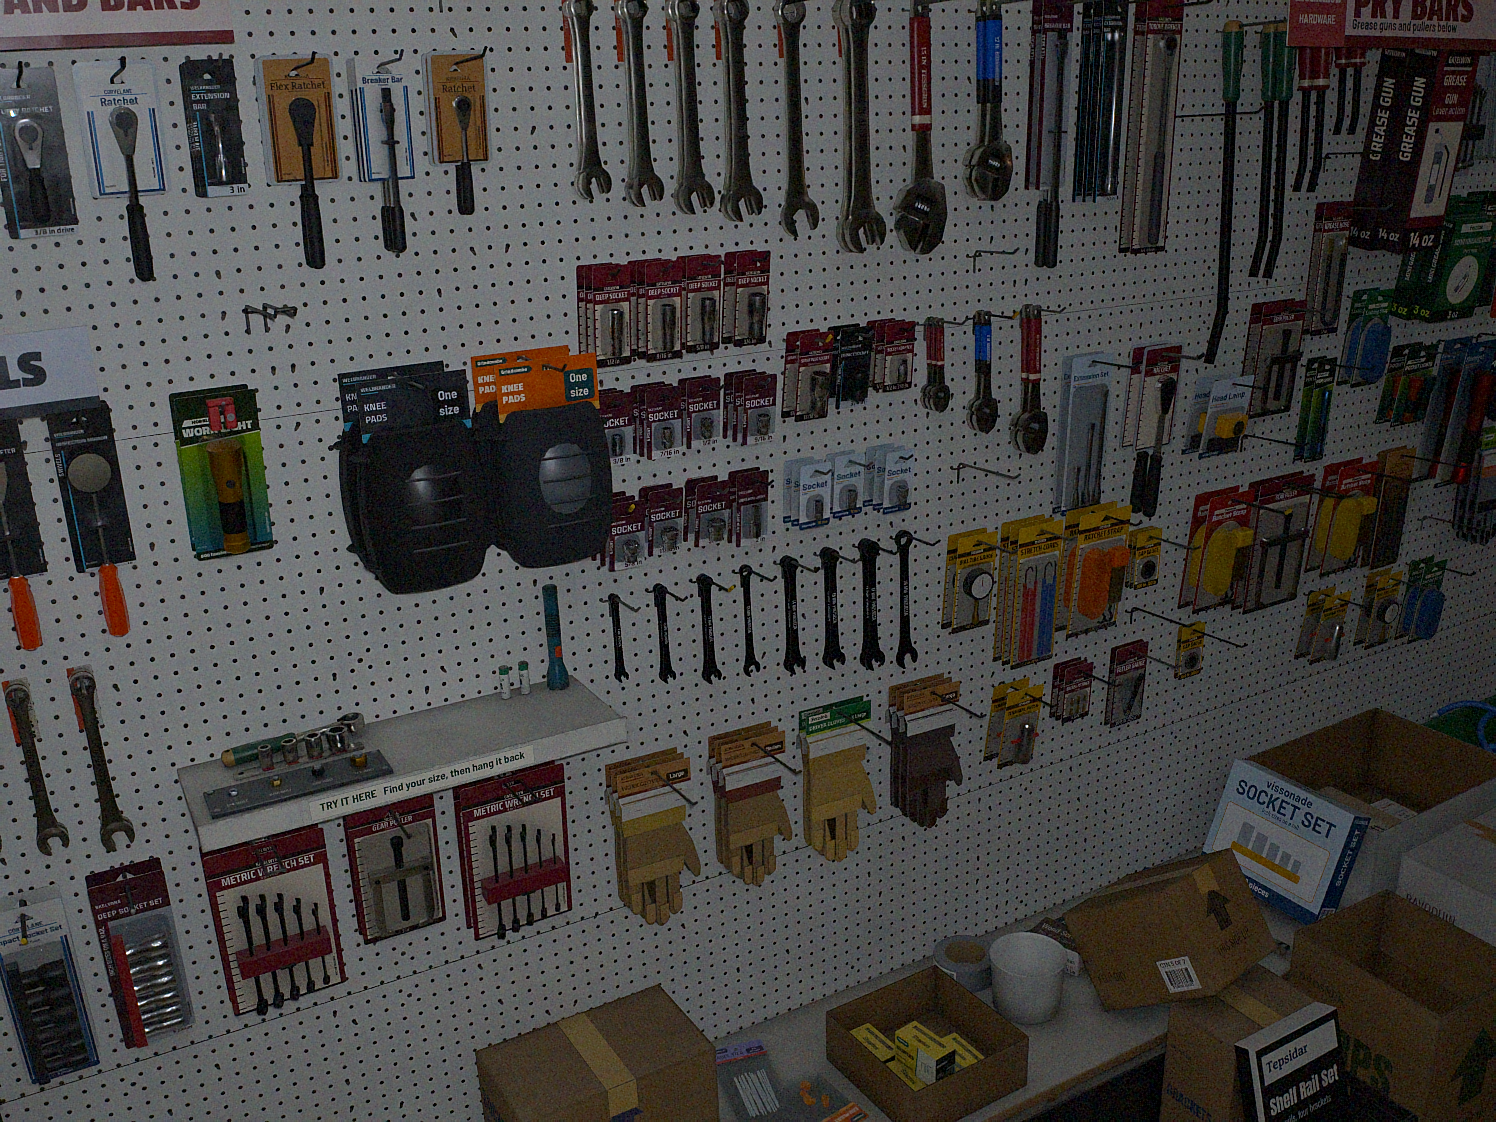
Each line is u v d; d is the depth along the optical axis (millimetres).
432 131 1700
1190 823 2914
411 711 1942
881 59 2043
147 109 1520
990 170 2126
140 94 1511
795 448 2151
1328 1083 2187
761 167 1991
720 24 1874
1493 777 2890
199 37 1454
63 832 1697
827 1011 2303
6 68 1485
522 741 1837
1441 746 2989
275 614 1807
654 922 2165
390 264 1761
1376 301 2670
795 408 2064
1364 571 2992
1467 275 2699
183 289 1643
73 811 1739
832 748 2279
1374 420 2870
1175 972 2272
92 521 1604
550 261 1869
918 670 2404
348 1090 2053
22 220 1498
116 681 1725
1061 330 2362
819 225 2066
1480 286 2738
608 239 1903
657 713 2153
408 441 1661
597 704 1945
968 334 2263
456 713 1932
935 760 2377
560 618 2023
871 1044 2271
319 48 1646
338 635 1858
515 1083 2057
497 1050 2133
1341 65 2492
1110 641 2633
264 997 1886
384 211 1712
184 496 1683
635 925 2242
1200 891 2289
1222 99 2411
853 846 2364
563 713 1920
